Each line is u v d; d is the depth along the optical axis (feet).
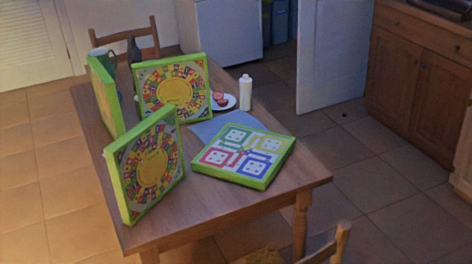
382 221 7.979
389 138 10.029
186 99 6.159
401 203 8.322
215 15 12.290
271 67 13.326
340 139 10.106
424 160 9.316
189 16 12.637
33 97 12.645
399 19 8.798
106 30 13.348
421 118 9.030
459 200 8.298
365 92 10.424
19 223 8.478
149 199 4.897
